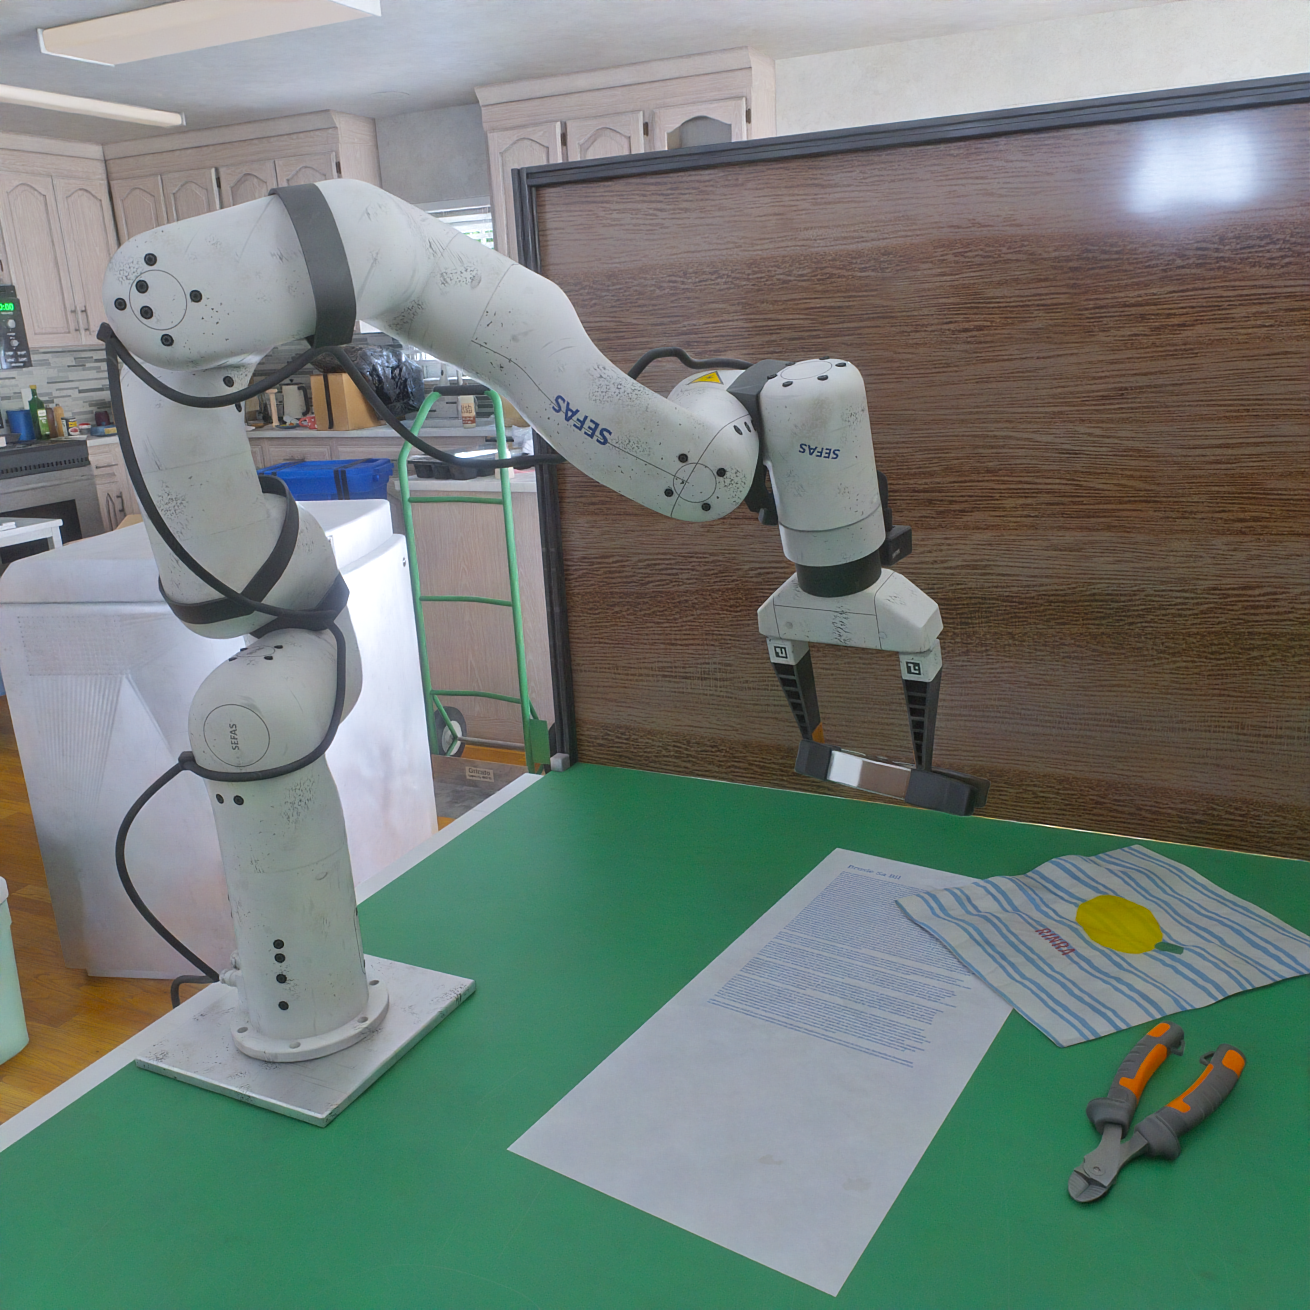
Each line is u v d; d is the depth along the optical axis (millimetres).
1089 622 1186
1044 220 1102
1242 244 1038
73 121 5683
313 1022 914
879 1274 690
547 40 4549
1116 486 1139
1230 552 1111
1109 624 1178
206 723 835
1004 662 1236
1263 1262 685
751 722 1390
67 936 2597
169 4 3753
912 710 899
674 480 761
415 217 761
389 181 6082
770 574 1326
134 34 3854
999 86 4789
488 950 1071
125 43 3957
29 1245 747
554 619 1455
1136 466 1126
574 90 5201
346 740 2554
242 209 700
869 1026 928
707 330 1279
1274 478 1078
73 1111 876
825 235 1195
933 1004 953
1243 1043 884
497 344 776
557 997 991
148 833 2488
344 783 2551
